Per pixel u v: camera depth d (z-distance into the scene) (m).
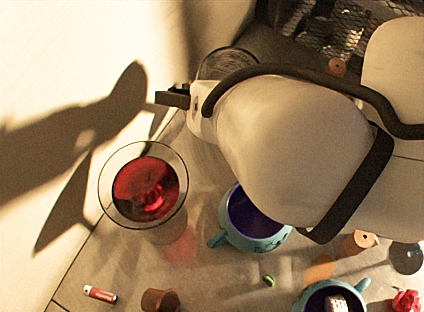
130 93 0.442
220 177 0.593
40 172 0.339
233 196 0.572
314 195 0.193
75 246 0.485
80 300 0.480
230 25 0.622
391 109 0.200
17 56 0.236
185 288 0.527
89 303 0.483
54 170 0.362
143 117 0.509
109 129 0.437
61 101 0.321
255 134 0.179
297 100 0.179
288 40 0.712
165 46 0.462
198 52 0.566
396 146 0.215
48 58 0.273
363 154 0.197
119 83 0.407
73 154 0.385
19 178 0.308
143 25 0.388
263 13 0.820
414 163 0.215
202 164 0.592
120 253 0.517
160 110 0.550
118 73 0.394
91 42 0.319
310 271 0.581
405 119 0.209
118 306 0.493
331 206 0.198
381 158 0.200
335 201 0.197
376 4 0.633
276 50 0.697
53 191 0.377
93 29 0.311
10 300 0.365
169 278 0.526
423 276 0.626
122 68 0.396
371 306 0.588
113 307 0.491
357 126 0.192
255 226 0.577
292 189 0.187
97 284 0.494
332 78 0.225
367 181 0.200
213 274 0.544
